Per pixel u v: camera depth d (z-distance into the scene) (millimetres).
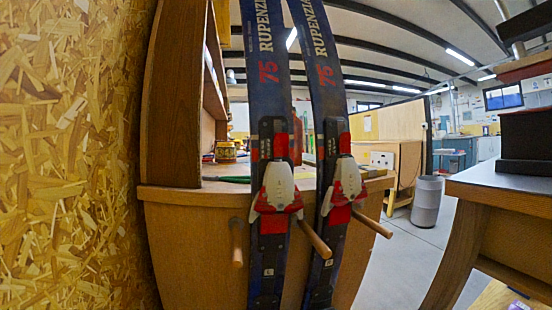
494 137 1364
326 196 262
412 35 1657
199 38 361
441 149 2012
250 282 264
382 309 402
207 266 311
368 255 298
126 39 302
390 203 1417
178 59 358
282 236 272
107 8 223
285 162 266
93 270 168
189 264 312
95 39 213
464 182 139
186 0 372
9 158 87
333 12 1757
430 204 922
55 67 146
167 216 323
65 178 164
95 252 187
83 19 176
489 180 93
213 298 301
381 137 2222
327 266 258
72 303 103
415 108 1511
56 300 84
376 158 1740
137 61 359
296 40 2603
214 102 884
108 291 180
